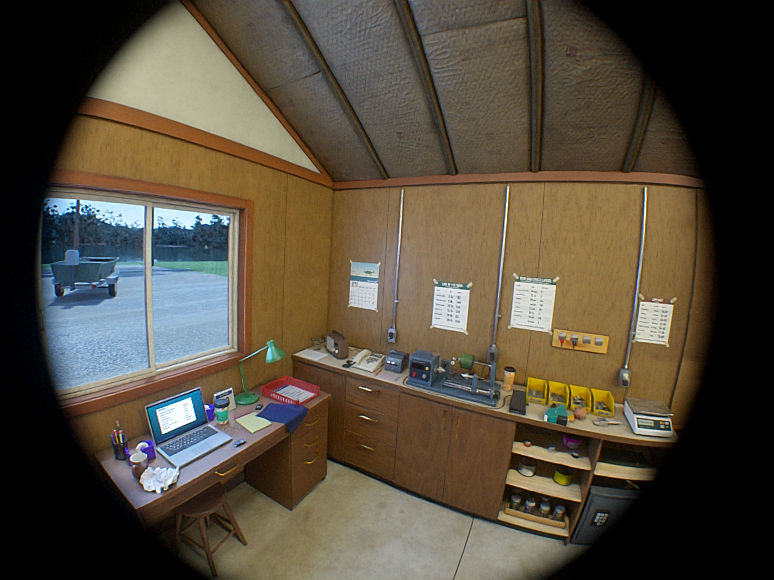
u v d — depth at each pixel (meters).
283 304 2.415
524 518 1.781
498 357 2.227
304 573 1.460
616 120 1.469
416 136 2.033
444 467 1.968
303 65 1.717
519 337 2.151
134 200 1.434
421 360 2.063
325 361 2.444
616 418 1.650
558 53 1.263
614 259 1.836
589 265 1.912
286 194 2.332
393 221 2.578
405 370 2.355
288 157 2.308
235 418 1.763
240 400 1.965
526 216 2.087
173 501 1.169
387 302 2.646
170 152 1.514
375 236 2.668
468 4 1.185
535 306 2.089
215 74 1.671
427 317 2.478
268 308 2.276
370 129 2.095
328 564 1.540
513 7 1.142
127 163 1.326
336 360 2.480
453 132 1.919
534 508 1.871
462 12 1.228
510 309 2.172
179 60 1.458
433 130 1.957
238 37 1.599
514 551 1.627
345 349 2.511
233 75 1.782
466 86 1.582
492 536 1.766
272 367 2.364
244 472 2.152
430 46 1.432
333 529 1.804
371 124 2.048
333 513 1.940
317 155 2.522
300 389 2.227
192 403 1.606
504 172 2.103
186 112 1.557
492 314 2.234
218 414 1.685
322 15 1.395
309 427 2.023
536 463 1.854
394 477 2.158
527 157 1.923
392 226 2.585
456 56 1.439
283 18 1.453
